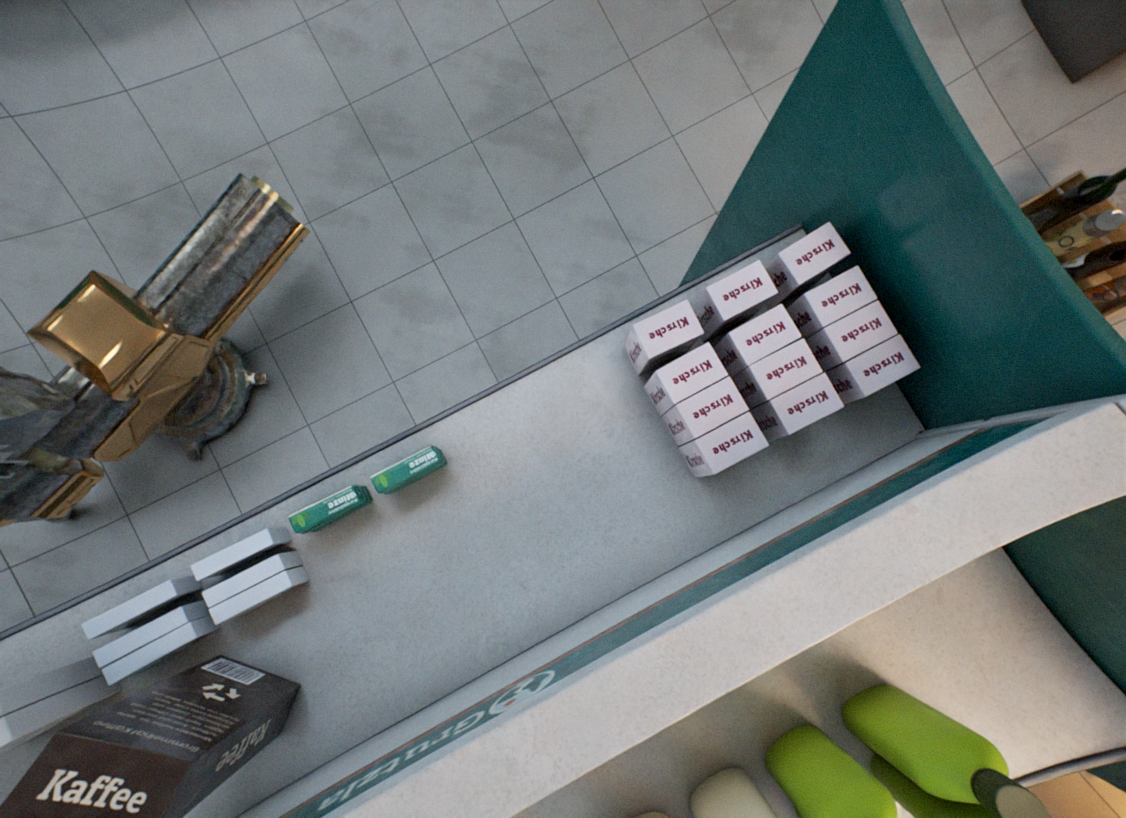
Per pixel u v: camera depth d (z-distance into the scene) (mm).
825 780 547
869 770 644
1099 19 1921
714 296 612
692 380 602
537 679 519
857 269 614
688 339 607
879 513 461
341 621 660
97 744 471
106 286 1492
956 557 452
